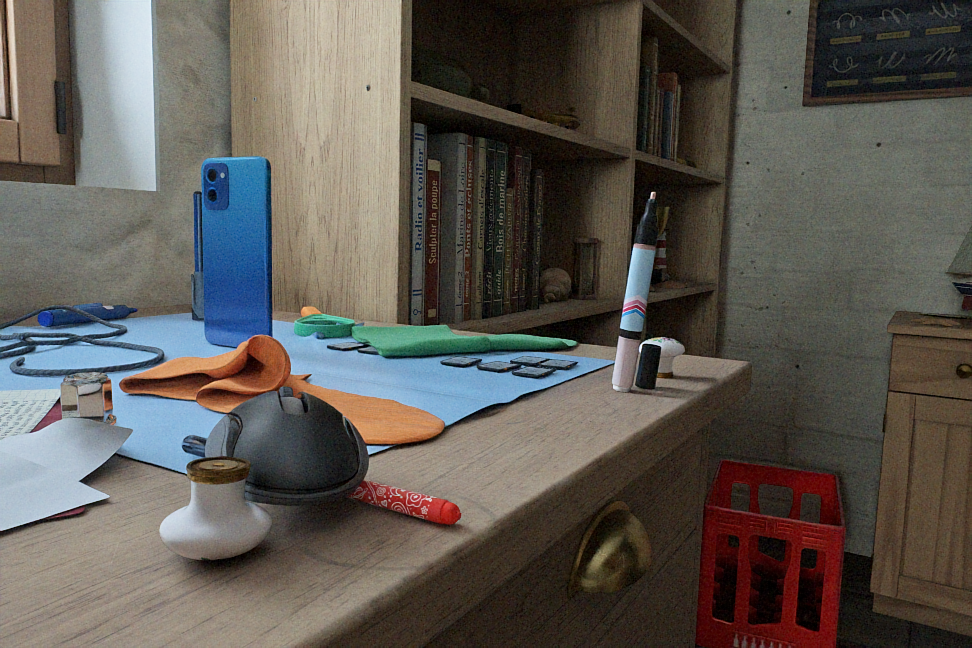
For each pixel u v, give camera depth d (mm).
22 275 843
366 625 213
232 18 1026
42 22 1001
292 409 286
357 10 912
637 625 543
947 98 2068
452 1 1469
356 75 921
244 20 1014
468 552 259
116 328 737
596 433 405
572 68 1611
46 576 226
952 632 1840
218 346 654
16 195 828
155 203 978
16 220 832
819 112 2239
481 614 341
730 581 2072
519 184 1253
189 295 1032
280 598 217
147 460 335
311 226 983
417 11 1377
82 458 320
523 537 295
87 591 218
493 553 275
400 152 899
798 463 2358
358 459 279
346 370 551
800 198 2285
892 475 1836
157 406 435
